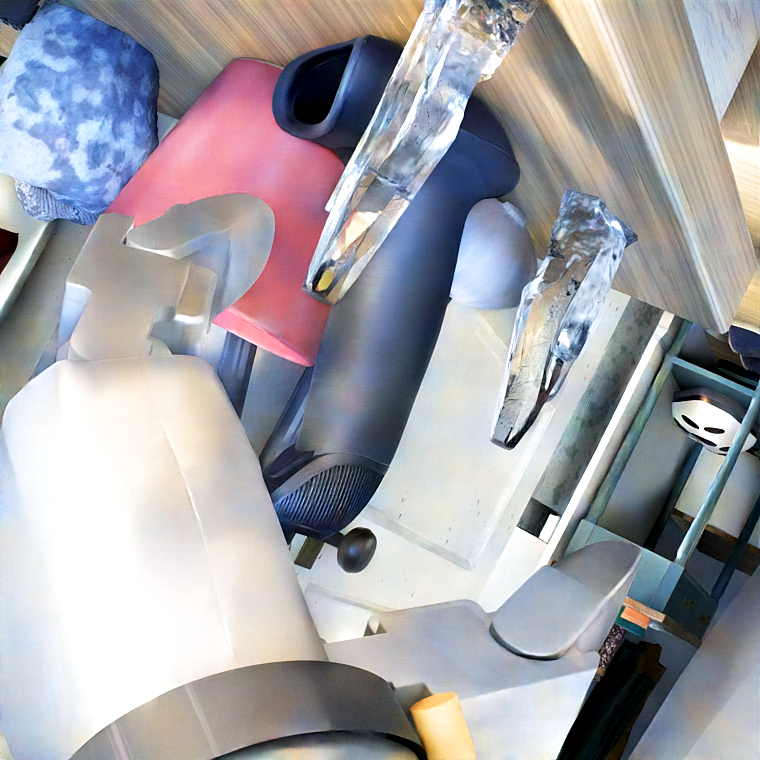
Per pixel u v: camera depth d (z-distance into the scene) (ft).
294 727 0.567
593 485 11.311
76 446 0.660
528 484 6.944
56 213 2.048
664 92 1.281
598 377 9.324
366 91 1.332
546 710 0.753
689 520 13.758
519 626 0.771
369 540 4.709
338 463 1.424
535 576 0.818
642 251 1.691
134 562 0.617
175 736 0.562
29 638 0.681
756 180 8.058
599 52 1.161
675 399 11.776
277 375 5.143
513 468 6.720
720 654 1.239
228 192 1.629
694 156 1.438
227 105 1.681
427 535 5.995
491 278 1.721
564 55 1.209
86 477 0.645
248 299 1.621
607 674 14.714
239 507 0.662
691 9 1.617
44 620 0.652
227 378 3.208
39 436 0.686
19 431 0.706
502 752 0.756
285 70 1.492
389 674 0.708
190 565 0.627
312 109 1.492
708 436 11.487
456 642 0.745
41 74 1.879
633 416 11.524
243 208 0.975
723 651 1.240
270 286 1.637
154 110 2.023
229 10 1.571
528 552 9.274
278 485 1.415
